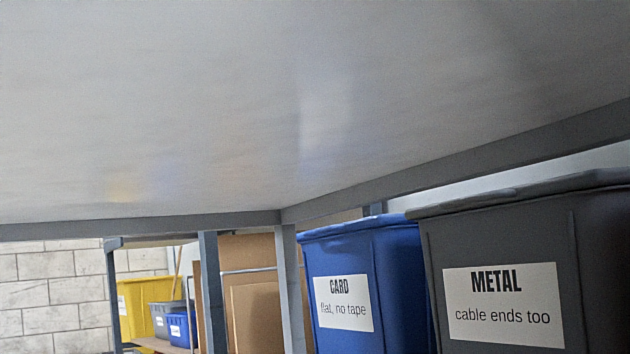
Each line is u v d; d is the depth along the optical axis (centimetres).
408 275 132.8
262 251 218.1
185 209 124.0
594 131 64.5
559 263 89.3
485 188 157.4
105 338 448.0
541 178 139.8
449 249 112.3
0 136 55.7
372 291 137.1
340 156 81.0
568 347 89.7
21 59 37.9
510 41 41.4
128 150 66.0
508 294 99.8
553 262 90.2
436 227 114.8
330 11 34.6
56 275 437.0
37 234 123.4
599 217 83.5
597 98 60.1
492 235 101.5
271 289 199.1
